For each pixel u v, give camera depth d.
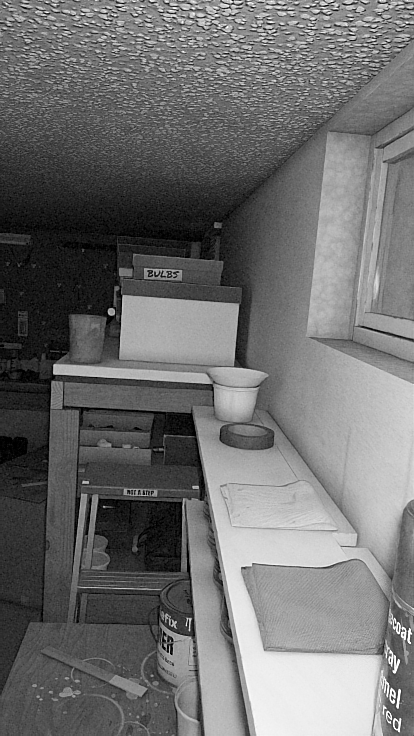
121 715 1.262
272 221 1.614
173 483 1.739
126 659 1.445
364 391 0.803
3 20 0.751
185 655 1.341
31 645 1.470
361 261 1.102
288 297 1.339
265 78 0.888
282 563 0.684
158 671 1.396
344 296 1.140
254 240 1.931
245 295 2.063
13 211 3.545
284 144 1.298
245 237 2.165
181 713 1.120
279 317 1.428
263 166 1.563
